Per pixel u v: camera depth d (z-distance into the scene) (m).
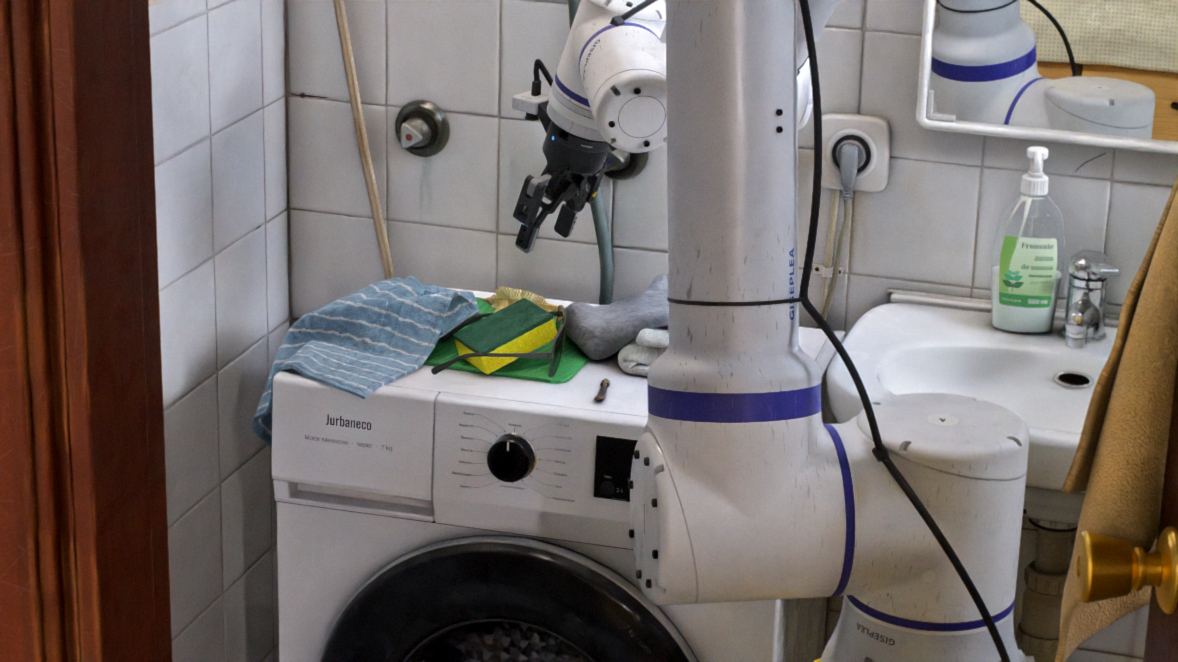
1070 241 2.845
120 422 1.202
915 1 2.811
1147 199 2.802
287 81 3.086
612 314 2.813
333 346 2.816
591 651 2.684
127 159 1.175
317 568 2.794
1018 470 2.154
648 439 2.149
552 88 2.778
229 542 3.090
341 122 3.079
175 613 2.960
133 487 1.225
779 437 2.105
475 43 2.991
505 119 3.011
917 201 2.886
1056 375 2.764
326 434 2.728
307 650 2.833
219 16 2.873
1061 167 2.821
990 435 2.156
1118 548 1.802
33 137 1.121
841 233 2.898
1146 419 1.834
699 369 2.105
